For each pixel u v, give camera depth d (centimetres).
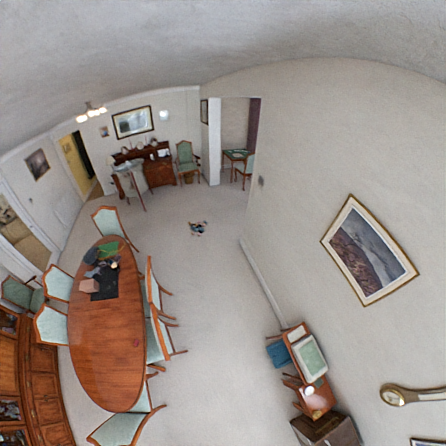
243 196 352.8
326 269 90.5
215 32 31.3
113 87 98.7
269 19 17.8
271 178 132.6
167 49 45.1
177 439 54.9
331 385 72.7
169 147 340.9
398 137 26.6
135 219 294.5
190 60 72.5
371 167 45.5
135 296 119.9
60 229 224.8
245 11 15.0
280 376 119.5
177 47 44.8
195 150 373.5
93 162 278.9
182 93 253.0
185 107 282.1
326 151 68.7
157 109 261.9
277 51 46.5
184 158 361.8
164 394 100.1
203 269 225.3
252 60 71.2
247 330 165.1
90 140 237.3
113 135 260.1
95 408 55.7
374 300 50.5
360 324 59.3
